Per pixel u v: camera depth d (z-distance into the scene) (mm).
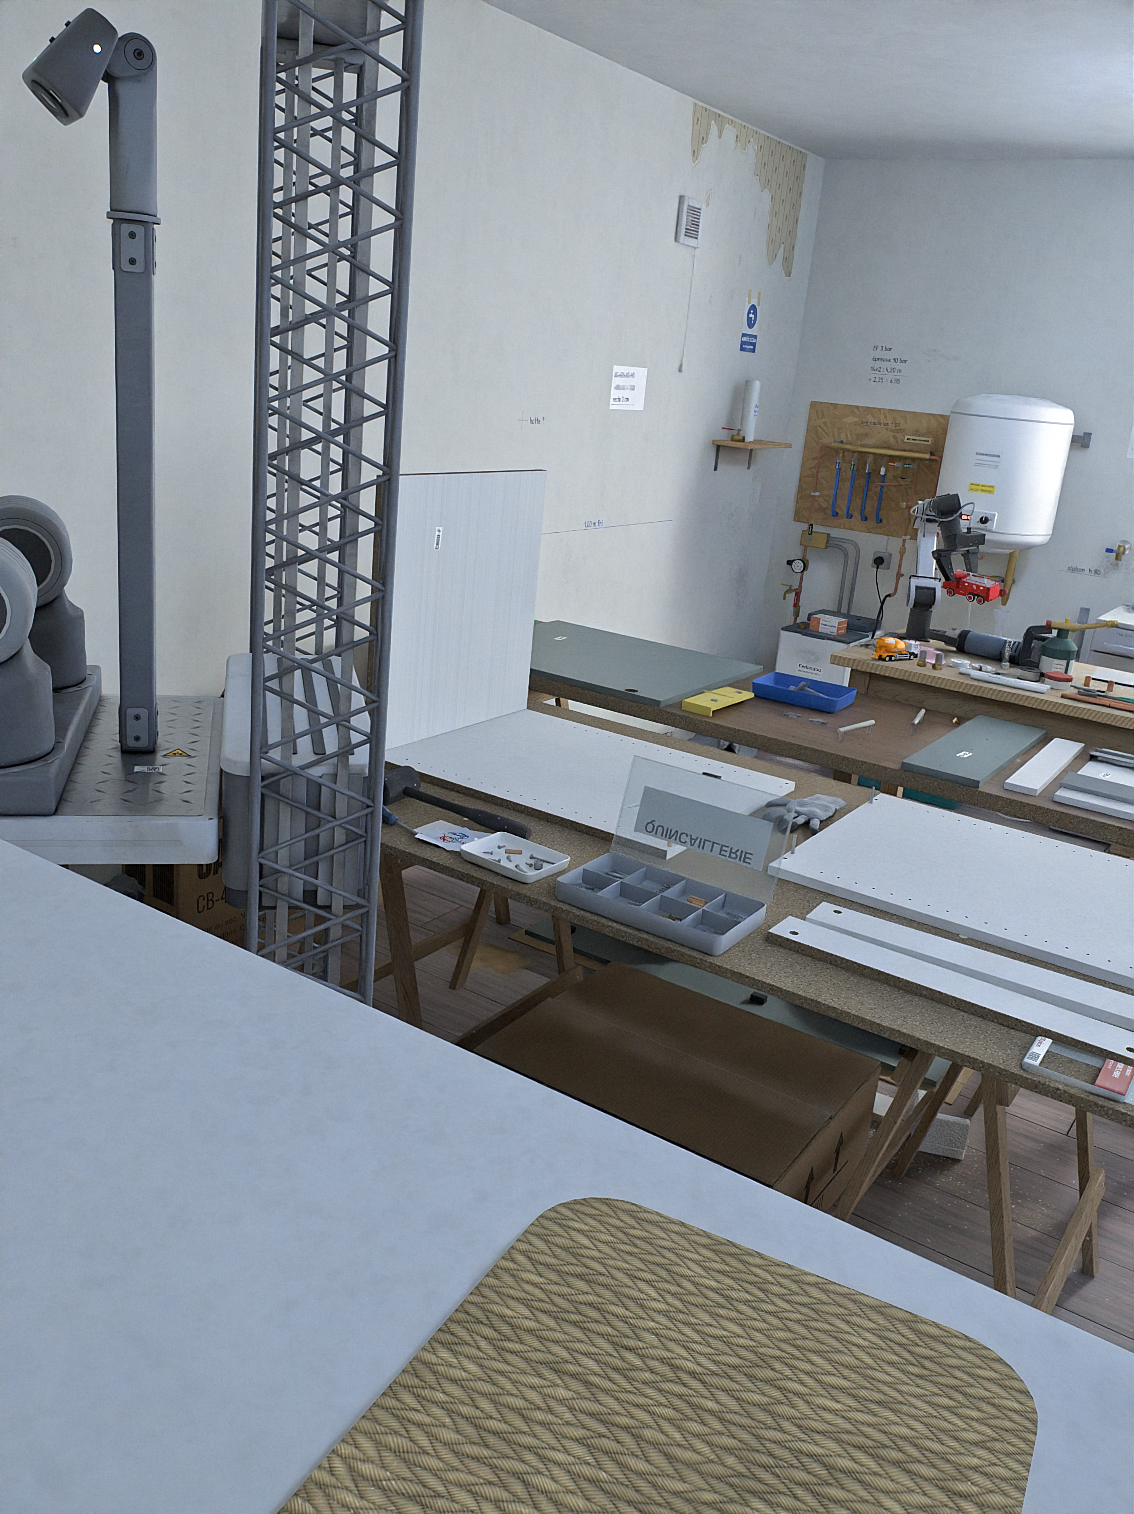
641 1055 2555
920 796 5156
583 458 4478
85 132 2633
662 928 1934
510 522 2812
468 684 2828
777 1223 332
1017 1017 1761
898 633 3911
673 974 3447
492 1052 2527
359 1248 308
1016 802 2711
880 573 5718
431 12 3359
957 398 5378
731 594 5753
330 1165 338
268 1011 411
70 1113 349
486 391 3936
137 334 1266
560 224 4043
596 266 4262
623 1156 353
